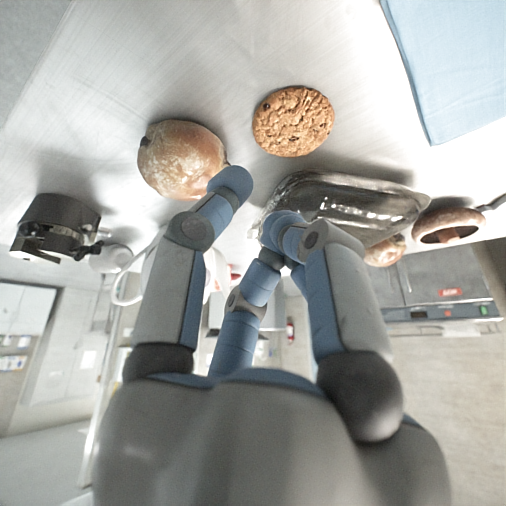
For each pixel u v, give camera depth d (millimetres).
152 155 246
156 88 225
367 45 195
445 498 61
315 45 195
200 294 99
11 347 4355
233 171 149
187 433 60
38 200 369
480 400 1734
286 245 130
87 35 186
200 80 219
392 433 65
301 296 6147
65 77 215
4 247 2890
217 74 214
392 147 299
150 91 228
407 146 298
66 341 4598
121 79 217
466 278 1447
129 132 271
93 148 292
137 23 179
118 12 173
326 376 67
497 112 246
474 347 1839
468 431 1719
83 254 351
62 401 4343
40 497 2424
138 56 200
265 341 5609
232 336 140
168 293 90
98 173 335
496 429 1650
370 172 342
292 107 230
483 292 1384
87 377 4715
